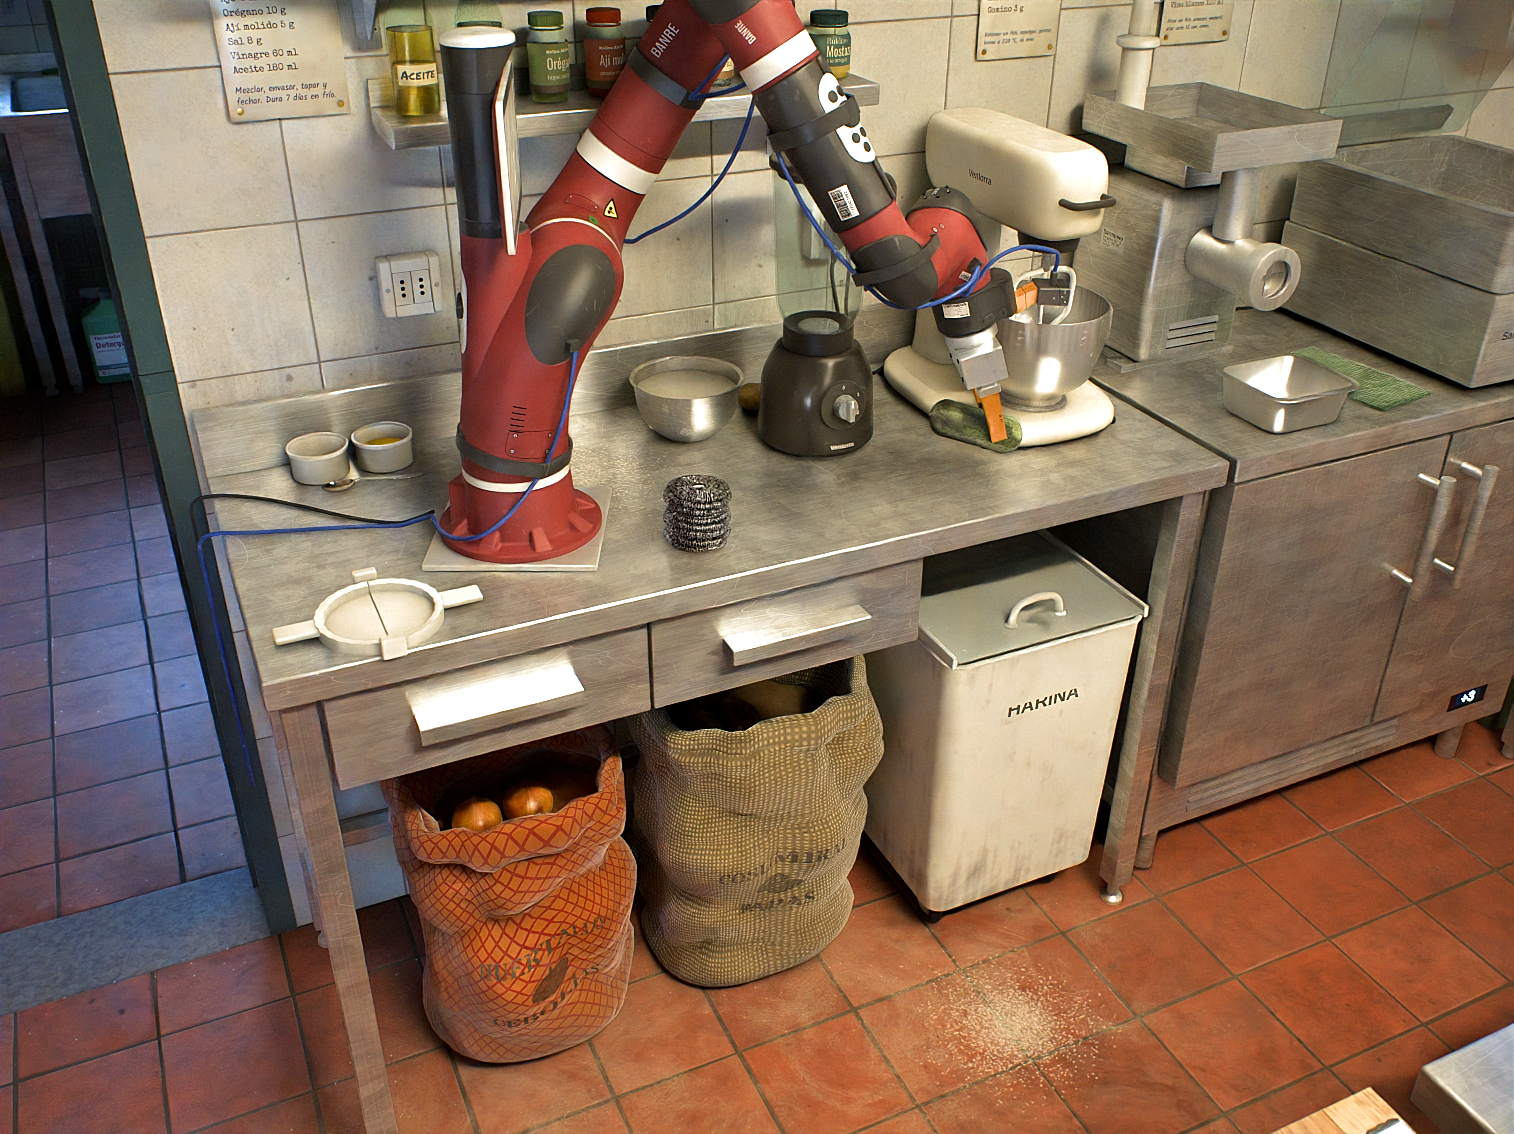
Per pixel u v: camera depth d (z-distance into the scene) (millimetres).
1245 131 1995
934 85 2162
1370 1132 955
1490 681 2591
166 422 1894
